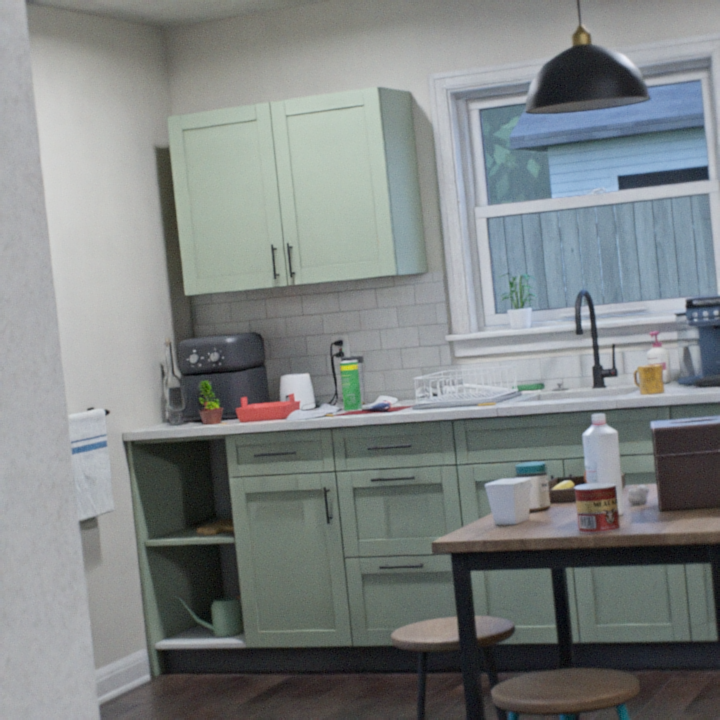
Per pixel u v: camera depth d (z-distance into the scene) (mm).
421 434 6285
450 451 6240
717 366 6188
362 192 6613
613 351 6538
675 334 6529
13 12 1215
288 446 6481
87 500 6307
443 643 4575
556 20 6623
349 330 7012
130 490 6730
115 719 6118
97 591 6467
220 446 7255
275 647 6634
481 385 6750
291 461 6481
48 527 1207
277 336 7130
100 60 6764
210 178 6842
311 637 6493
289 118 6701
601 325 6600
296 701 6121
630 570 6038
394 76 6877
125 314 6793
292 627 6528
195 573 7094
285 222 6729
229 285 6836
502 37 6705
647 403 5941
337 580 6438
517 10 6676
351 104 6596
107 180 6746
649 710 5534
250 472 6537
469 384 6650
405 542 6329
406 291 6911
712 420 4357
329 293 7032
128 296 6823
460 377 6499
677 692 5726
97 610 6457
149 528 6793
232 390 6775
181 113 7230
